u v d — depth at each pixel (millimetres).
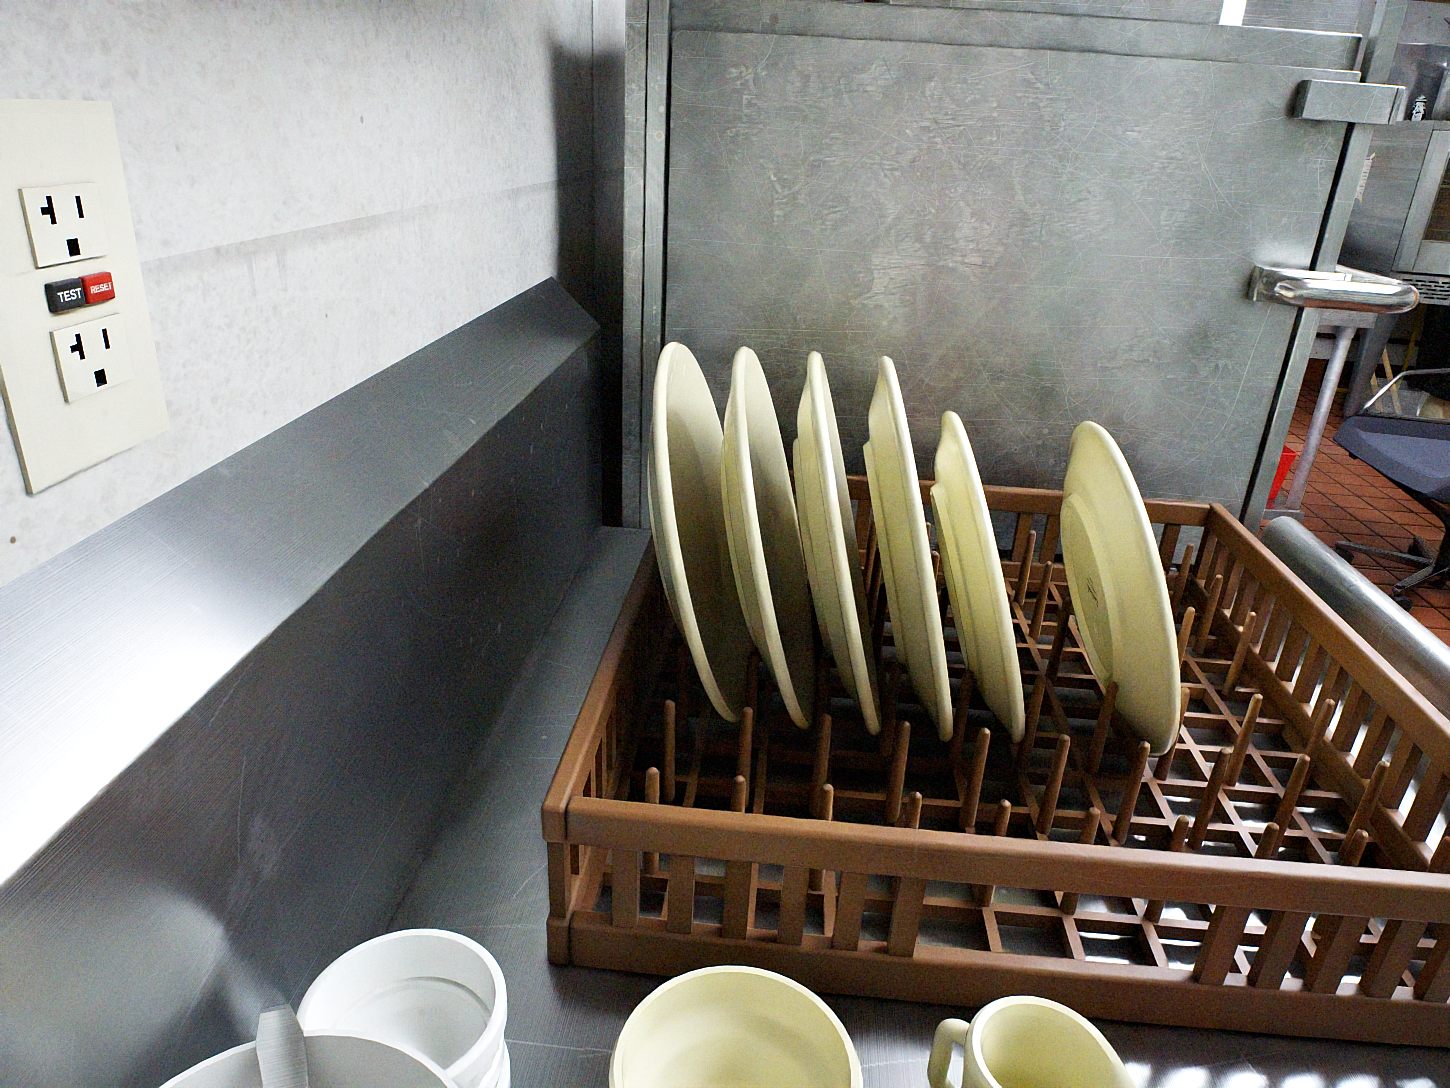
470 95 652
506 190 749
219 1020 340
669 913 459
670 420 631
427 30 570
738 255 884
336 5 460
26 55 279
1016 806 590
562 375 778
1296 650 702
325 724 408
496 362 675
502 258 754
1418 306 5620
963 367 907
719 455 741
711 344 920
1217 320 868
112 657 300
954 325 892
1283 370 883
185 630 328
